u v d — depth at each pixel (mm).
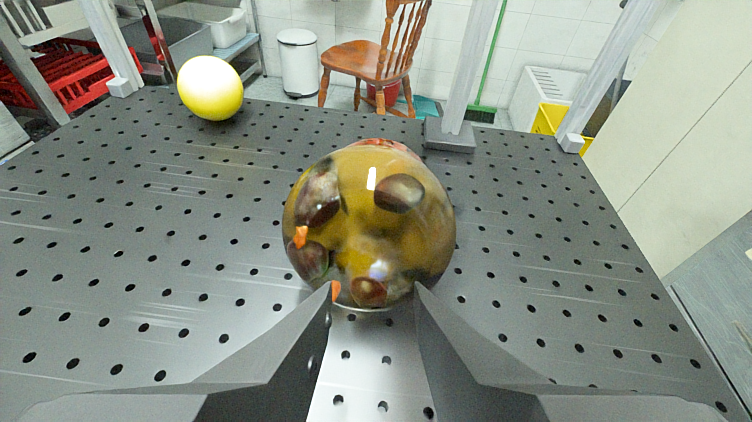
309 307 100
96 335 194
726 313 563
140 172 304
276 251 250
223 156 332
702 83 855
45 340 190
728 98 779
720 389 201
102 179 293
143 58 1420
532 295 239
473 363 73
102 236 247
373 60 1579
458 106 358
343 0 1970
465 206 305
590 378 199
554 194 330
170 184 295
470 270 252
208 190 293
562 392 50
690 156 856
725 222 741
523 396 50
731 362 543
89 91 1078
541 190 333
